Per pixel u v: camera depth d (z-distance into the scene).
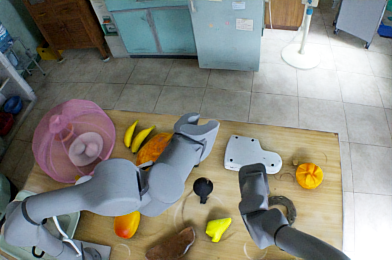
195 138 0.485
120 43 2.420
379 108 1.749
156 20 2.032
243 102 1.992
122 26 2.159
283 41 2.366
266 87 2.047
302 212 0.745
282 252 0.687
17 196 0.914
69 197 0.329
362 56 2.108
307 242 0.300
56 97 2.428
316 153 0.851
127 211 0.342
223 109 1.983
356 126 1.698
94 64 2.629
